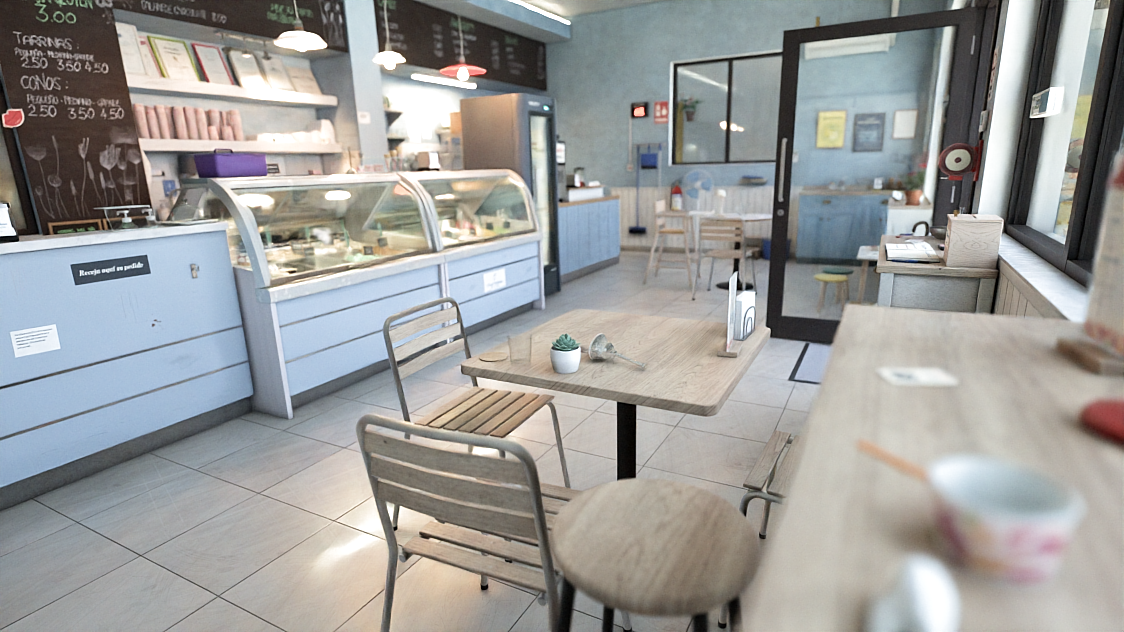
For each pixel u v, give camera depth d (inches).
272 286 121.56
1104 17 64.15
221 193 118.05
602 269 296.69
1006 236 93.18
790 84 155.36
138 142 168.80
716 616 67.70
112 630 68.17
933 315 35.14
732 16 301.62
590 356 66.16
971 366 26.47
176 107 190.24
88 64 156.69
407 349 82.94
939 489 13.81
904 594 11.30
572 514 36.76
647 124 335.60
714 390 57.10
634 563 32.14
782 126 158.63
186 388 115.63
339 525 87.28
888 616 11.36
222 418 124.53
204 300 117.06
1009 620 11.98
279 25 203.17
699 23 309.91
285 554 80.96
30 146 147.82
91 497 96.88
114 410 104.94
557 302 227.18
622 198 353.15
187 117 189.95
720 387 57.82
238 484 99.66
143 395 108.90
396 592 73.00
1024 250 79.17
